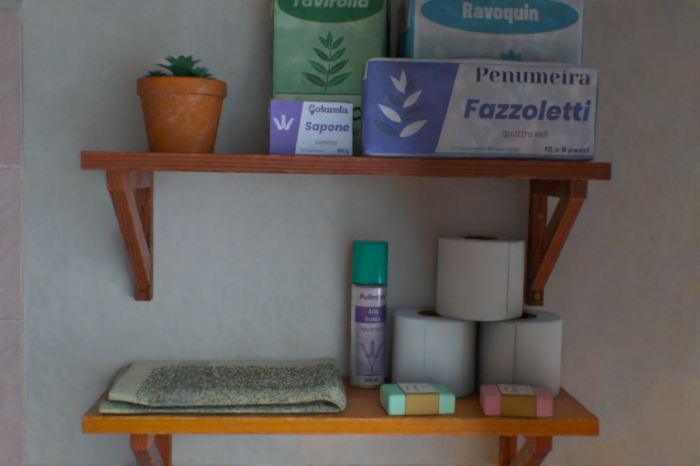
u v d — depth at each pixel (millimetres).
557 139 949
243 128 1108
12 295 1103
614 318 1155
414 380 1045
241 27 1097
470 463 1162
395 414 964
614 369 1161
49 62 1088
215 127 996
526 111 942
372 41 1023
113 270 1115
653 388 1166
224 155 922
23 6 1080
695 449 1177
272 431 950
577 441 1167
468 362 1053
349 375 1143
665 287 1155
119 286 1117
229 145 1109
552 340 1042
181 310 1124
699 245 1153
